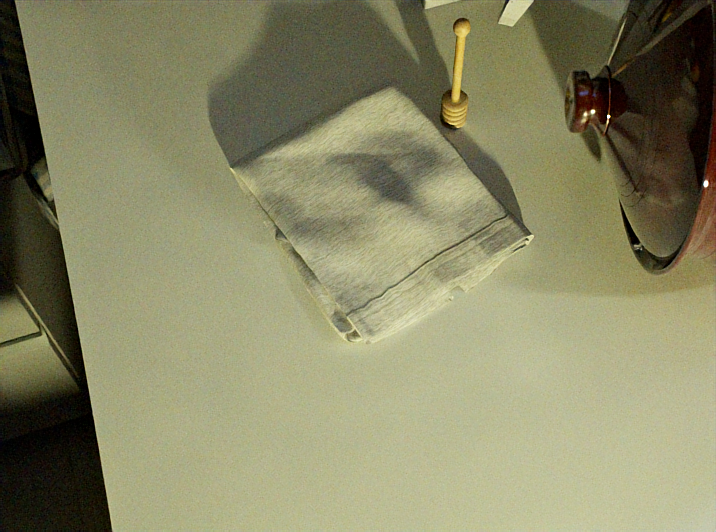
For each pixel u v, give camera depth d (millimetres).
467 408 688
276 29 851
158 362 711
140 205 773
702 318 714
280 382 701
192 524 657
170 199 774
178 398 697
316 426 685
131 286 740
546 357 704
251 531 653
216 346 715
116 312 730
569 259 739
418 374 700
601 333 711
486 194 756
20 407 1386
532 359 703
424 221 741
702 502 654
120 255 752
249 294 734
